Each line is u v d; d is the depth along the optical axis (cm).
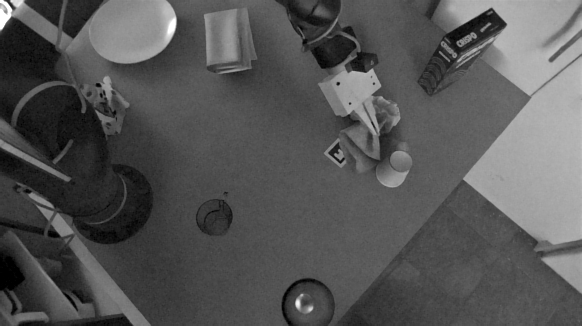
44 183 64.9
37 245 157.3
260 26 114.5
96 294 164.4
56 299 129.6
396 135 104.0
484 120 105.9
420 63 111.4
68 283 165.6
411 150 102.7
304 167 100.6
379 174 98.6
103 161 70.0
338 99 84.4
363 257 93.5
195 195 97.8
